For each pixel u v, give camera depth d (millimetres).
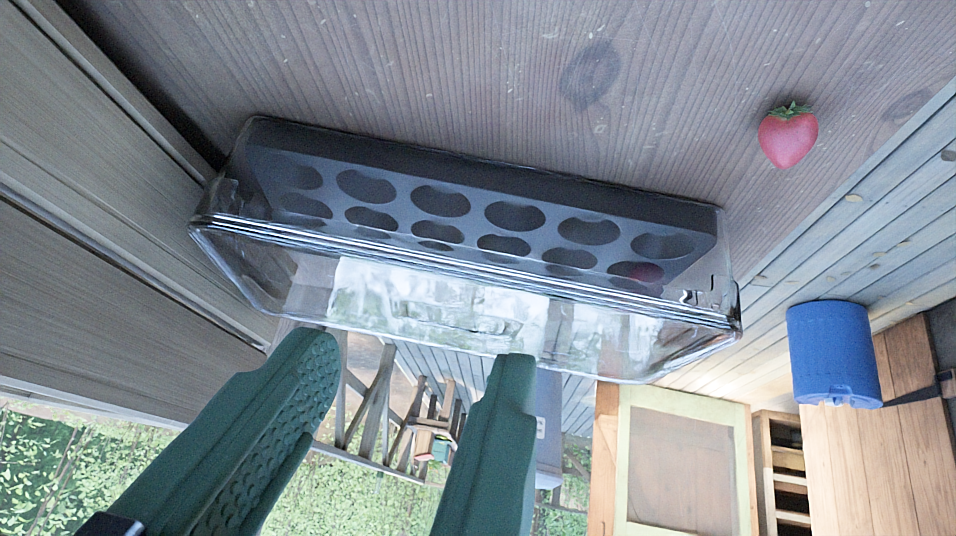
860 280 1886
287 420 142
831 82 228
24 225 237
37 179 241
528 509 117
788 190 299
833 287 1978
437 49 251
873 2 194
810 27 207
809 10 201
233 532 122
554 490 6040
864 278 1868
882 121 243
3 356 233
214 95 313
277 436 136
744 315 2336
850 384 1891
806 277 1934
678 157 290
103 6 264
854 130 251
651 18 216
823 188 292
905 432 2002
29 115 234
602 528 3263
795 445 3824
